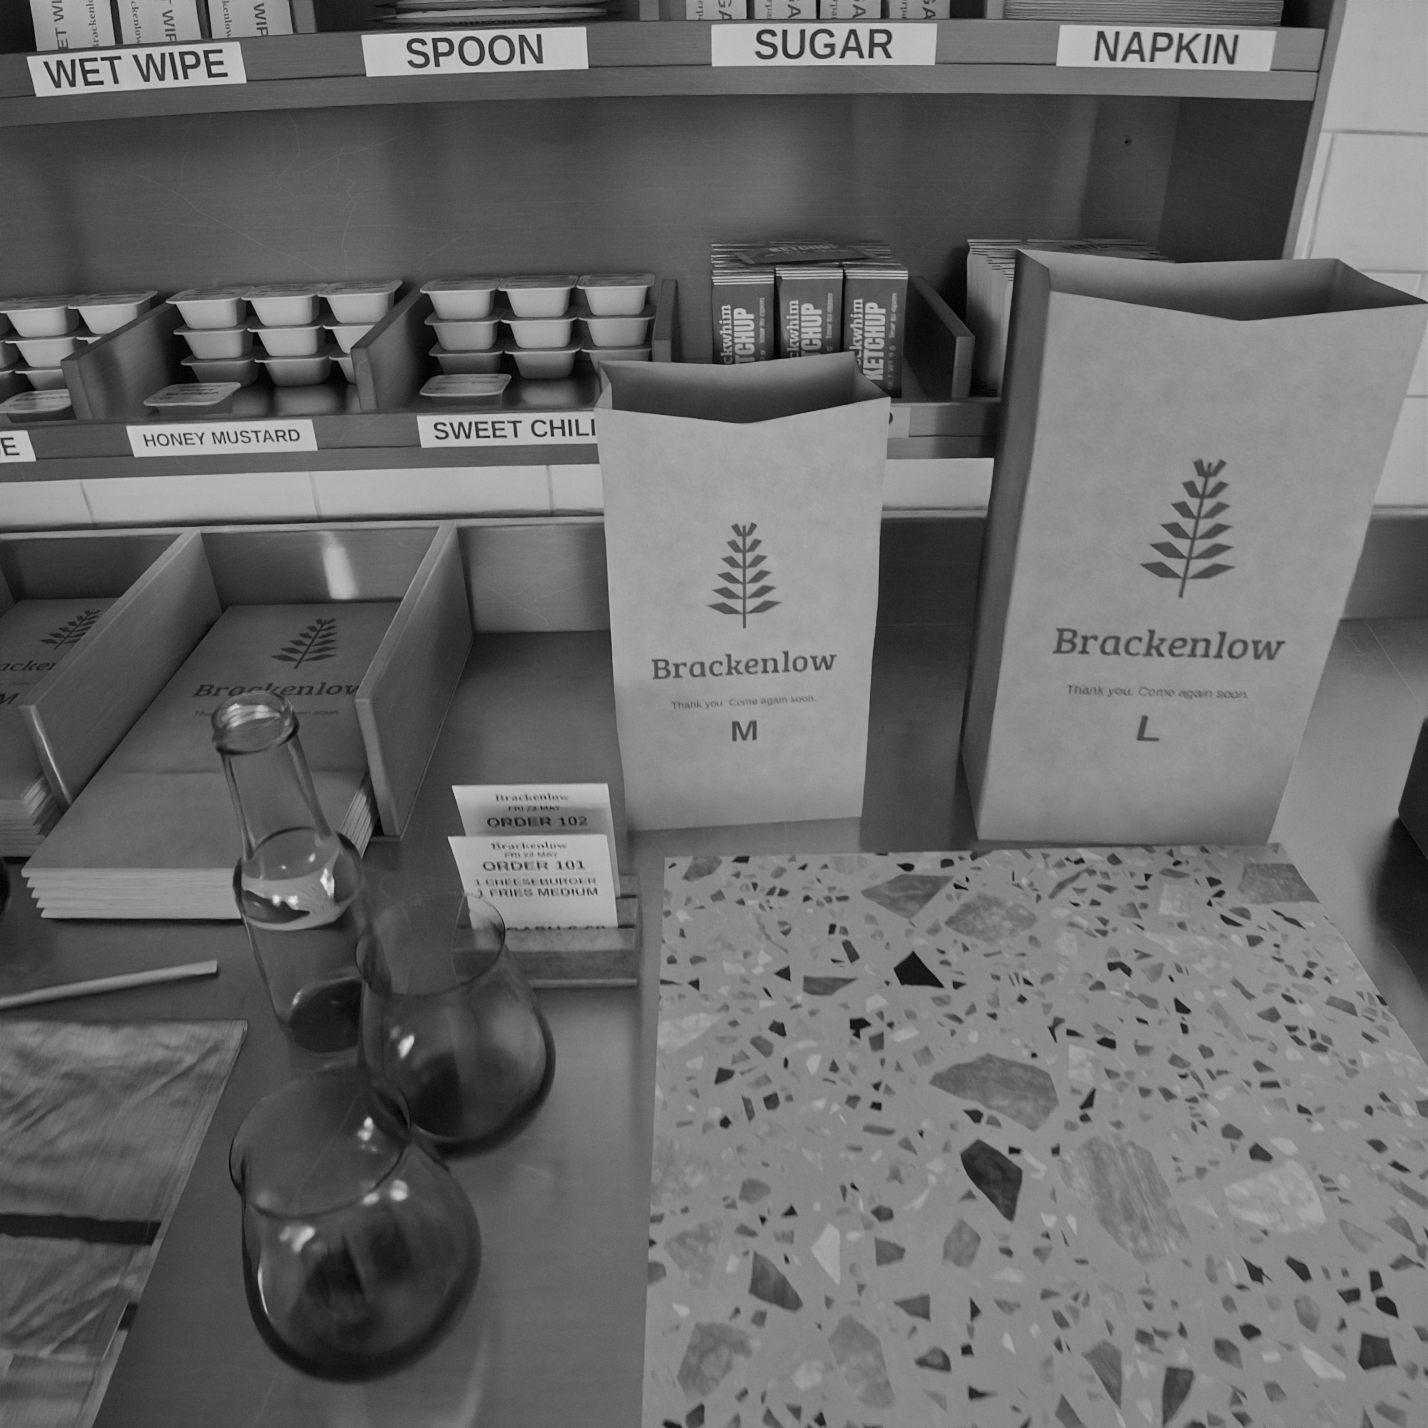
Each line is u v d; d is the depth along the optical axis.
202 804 0.681
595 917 0.599
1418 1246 0.462
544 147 0.773
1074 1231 0.476
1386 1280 0.450
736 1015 0.585
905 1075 0.550
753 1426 0.410
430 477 0.914
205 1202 0.493
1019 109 0.764
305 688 0.799
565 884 0.582
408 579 0.920
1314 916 0.640
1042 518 0.588
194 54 0.568
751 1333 0.441
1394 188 0.799
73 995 0.598
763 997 0.596
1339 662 0.893
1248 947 0.620
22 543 0.896
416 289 0.810
